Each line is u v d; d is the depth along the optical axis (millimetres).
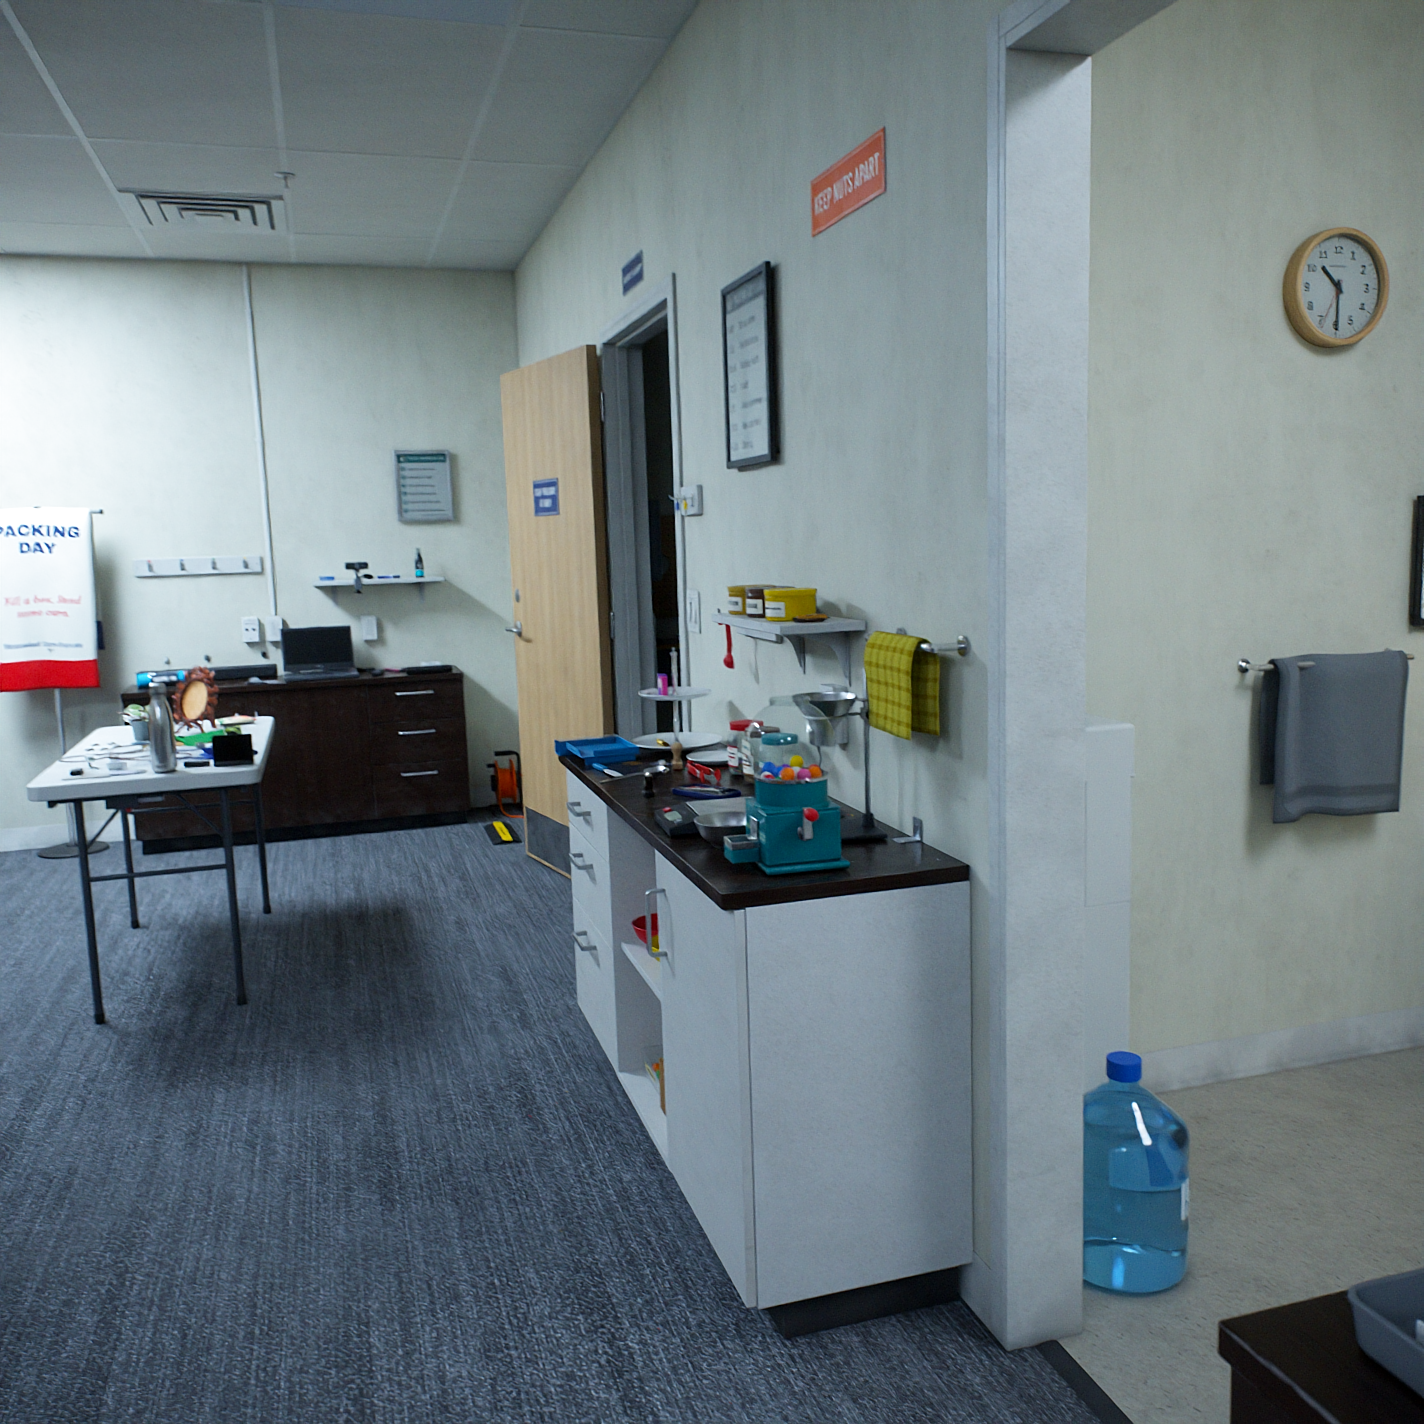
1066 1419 1971
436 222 5367
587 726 4817
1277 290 2915
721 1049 2170
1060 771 2030
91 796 3583
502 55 3544
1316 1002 3201
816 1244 2156
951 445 2119
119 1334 2264
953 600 2150
